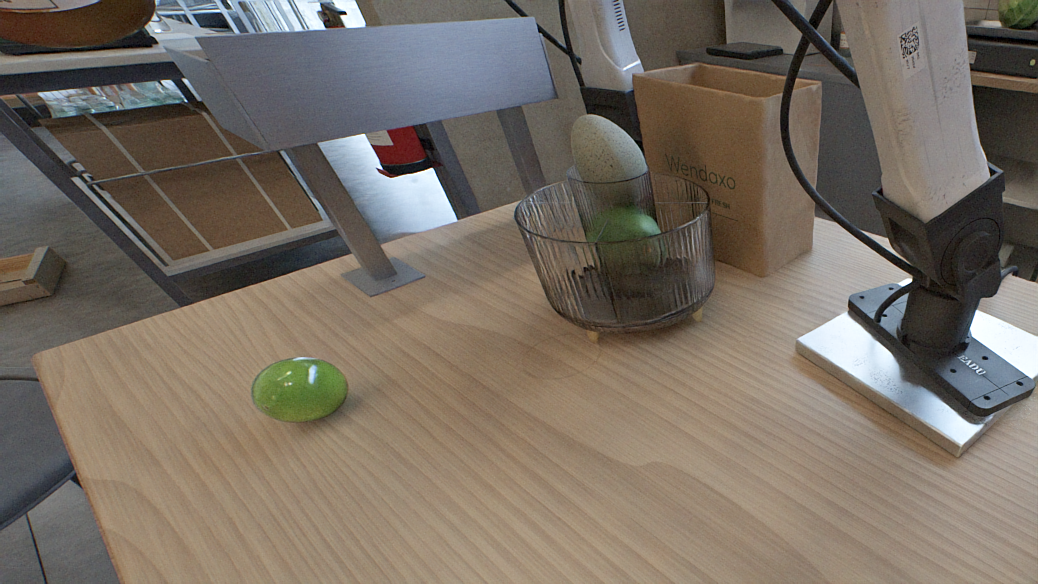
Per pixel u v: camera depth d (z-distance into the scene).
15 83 1.379
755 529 0.322
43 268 2.035
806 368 0.450
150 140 1.657
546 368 0.441
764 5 2.158
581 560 0.302
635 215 0.425
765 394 0.422
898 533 0.322
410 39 0.445
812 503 0.338
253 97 0.383
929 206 0.312
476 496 0.336
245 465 0.351
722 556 0.307
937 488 0.351
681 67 0.568
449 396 0.410
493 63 0.506
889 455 0.373
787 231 0.576
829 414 0.405
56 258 2.151
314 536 0.310
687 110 0.502
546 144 1.950
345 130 0.435
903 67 0.250
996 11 1.930
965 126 0.289
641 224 0.418
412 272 0.560
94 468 0.345
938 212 0.314
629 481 0.348
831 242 0.654
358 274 0.553
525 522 0.321
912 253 0.368
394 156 1.570
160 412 0.388
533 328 0.487
